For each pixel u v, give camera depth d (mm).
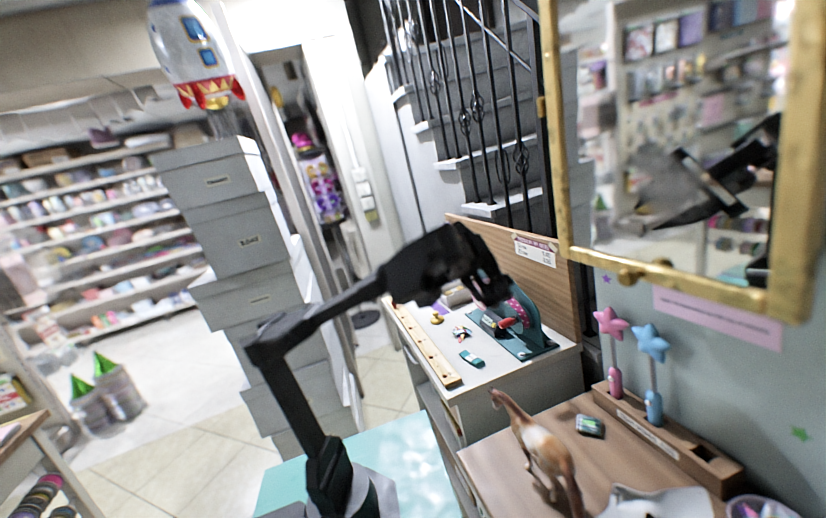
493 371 902
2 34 1716
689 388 635
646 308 658
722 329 545
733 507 556
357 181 2290
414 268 440
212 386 3024
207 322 1442
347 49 2124
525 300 928
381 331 3124
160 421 2749
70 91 1951
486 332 1067
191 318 4933
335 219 3020
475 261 492
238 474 2031
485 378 885
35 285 2586
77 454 2648
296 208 1907
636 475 652
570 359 948
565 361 944
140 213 4850
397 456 809
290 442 1667
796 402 487
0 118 2033
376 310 3521
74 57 1808
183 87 1354
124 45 1847
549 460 590
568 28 521
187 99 1461
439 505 684
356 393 2172
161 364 3737
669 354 648
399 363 2592
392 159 2140
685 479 628
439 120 1436
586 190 579
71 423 2809
